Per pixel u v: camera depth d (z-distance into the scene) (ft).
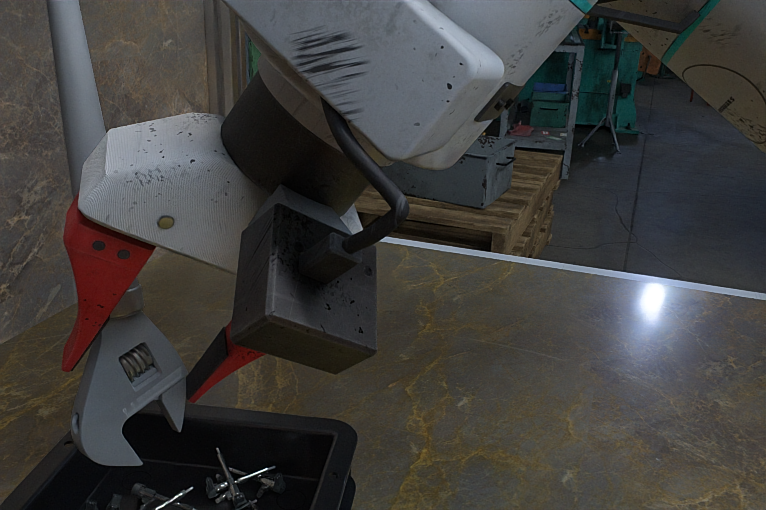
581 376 2.243
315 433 1.622
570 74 18.194
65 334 2.390
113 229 0.835
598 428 1.980
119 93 2.676
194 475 1.664
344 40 0.614
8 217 2.267
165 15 2.863
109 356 1.043
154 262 3.014
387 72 0.606
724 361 2.362
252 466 1.677
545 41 0.716
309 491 1.626
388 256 3.168
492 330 2.523
